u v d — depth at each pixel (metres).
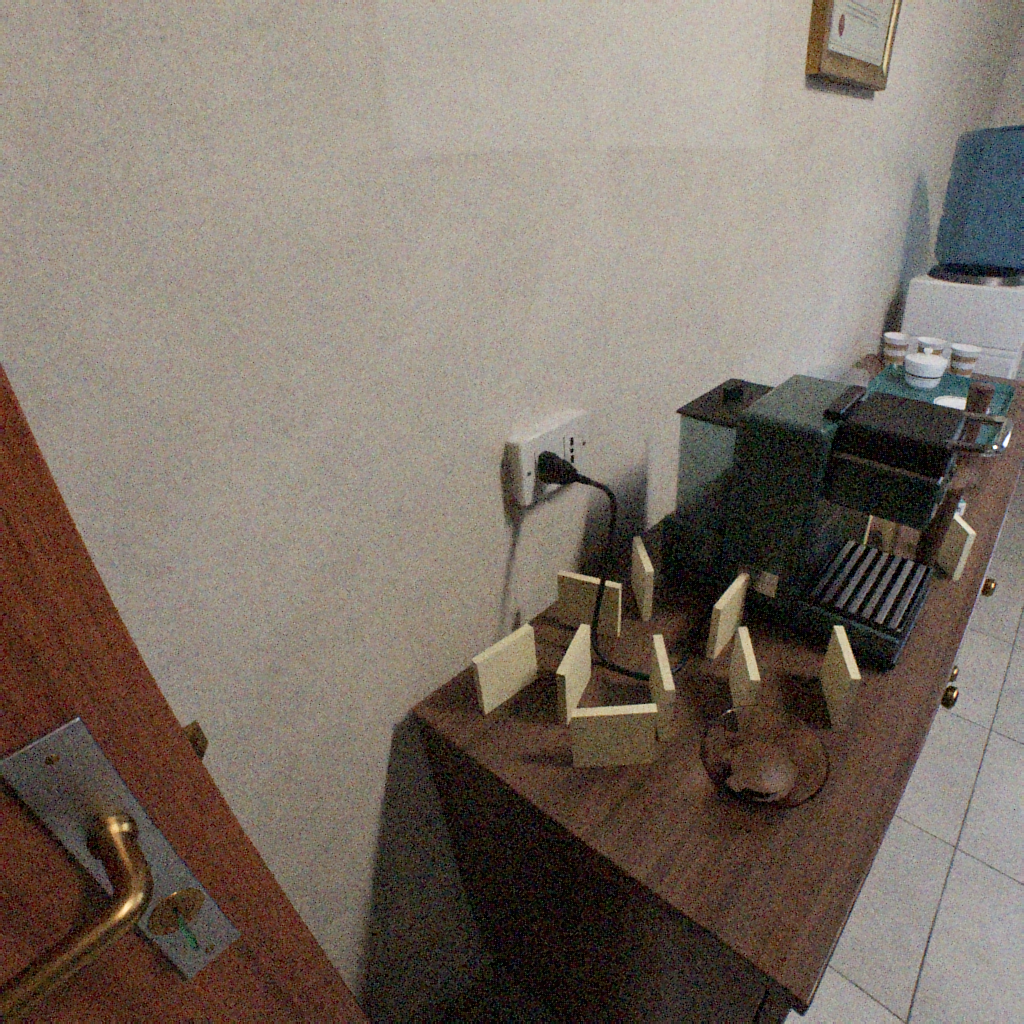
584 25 0.560
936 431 0.545
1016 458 1.026
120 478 0.392
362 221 0.466
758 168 0.901
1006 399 1.253
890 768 0.526
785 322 1.151
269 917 0.410
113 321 0.359
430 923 0.876
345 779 0.644
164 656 0.452
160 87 0.334
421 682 0.688
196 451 0.427
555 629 0.748
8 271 0.310
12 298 0.315
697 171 0.781
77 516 0.377
